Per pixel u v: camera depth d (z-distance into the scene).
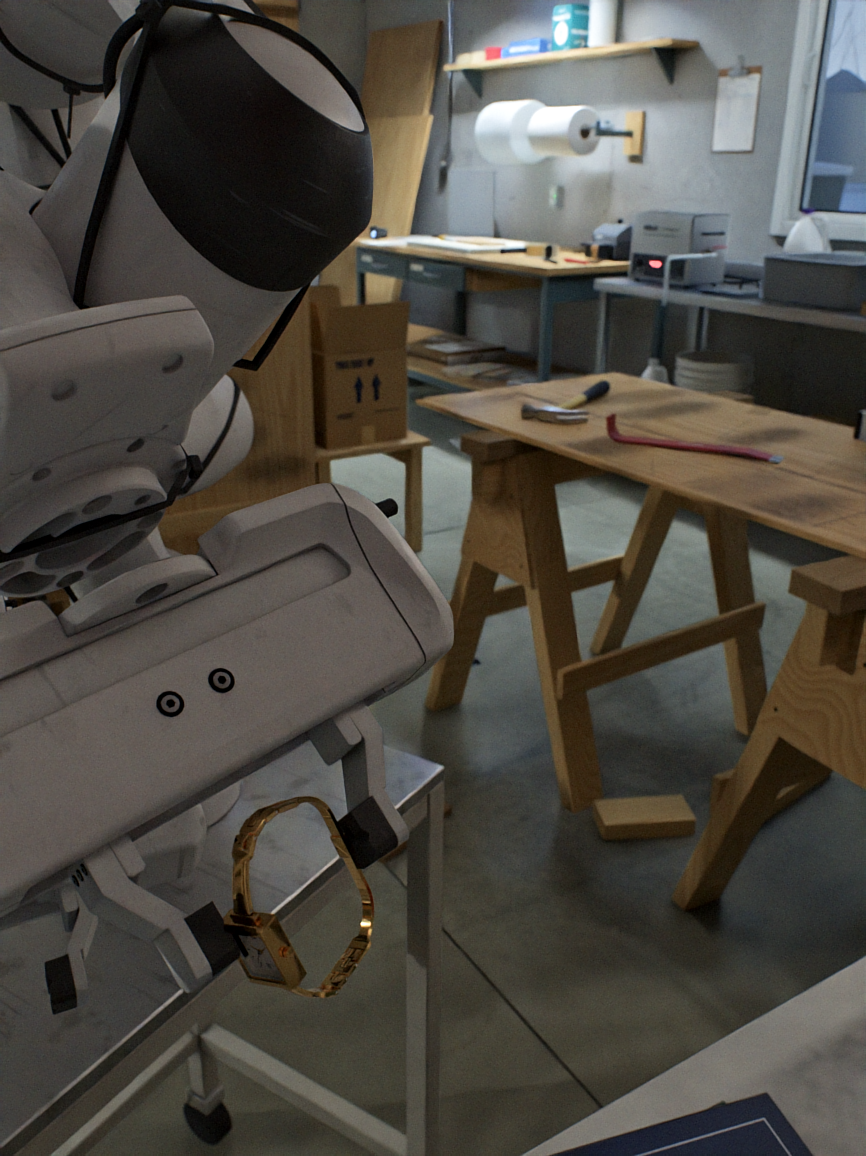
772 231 4.202
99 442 0.309
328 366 3.234
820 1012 0.703
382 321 3.271
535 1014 1.661
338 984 0.321
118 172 0.359
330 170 0.361
